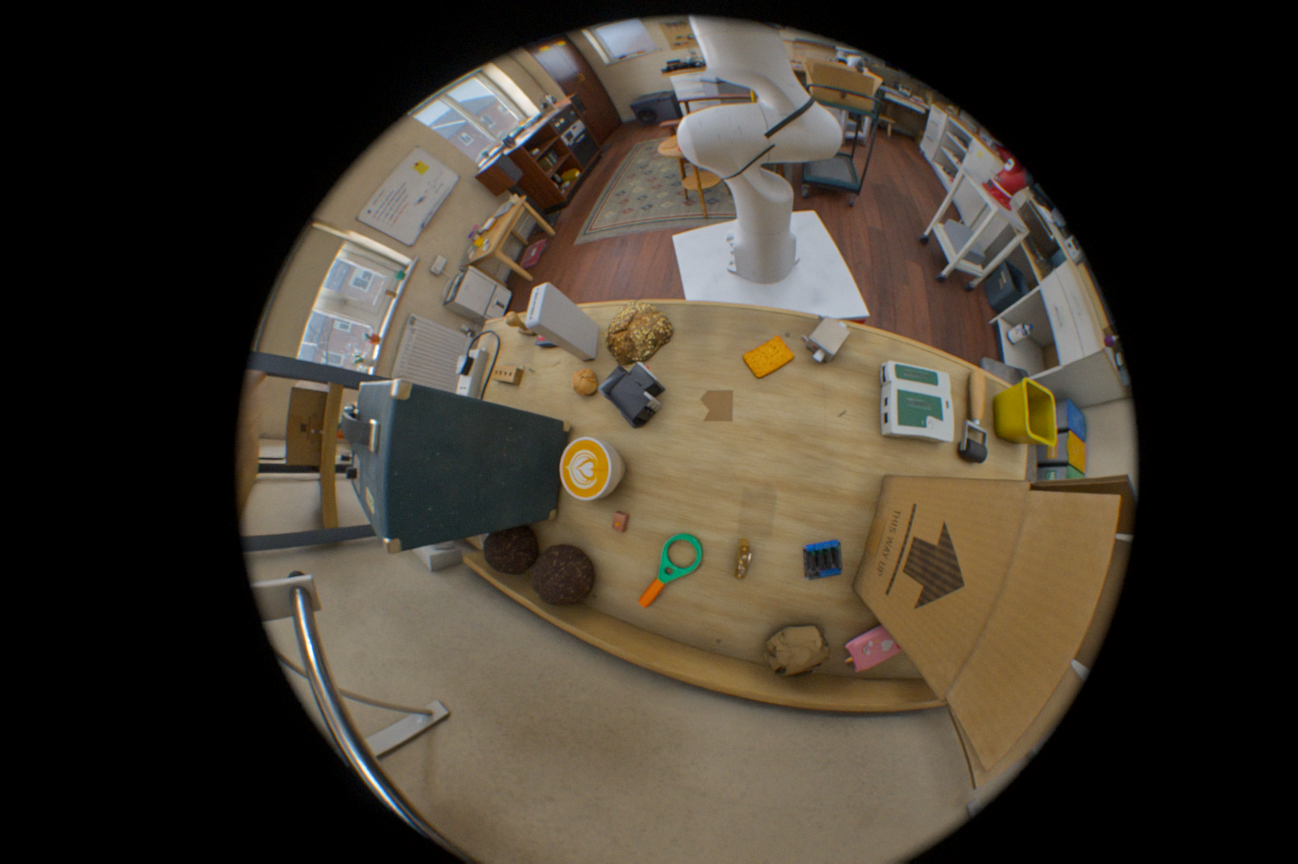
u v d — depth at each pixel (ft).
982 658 0.240
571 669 0.981
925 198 2.751
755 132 0.526
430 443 0.632
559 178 4.953
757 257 1.422
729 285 1.712
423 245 2.898
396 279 2.906
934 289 3.072
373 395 0.556
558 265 5.187
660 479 1.285
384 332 2.955
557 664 0.982
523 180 3.866
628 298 4.622
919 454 0.971
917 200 2.849
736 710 0.913
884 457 1.021
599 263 4.848
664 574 1.238
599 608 1.376
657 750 0.651
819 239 1.521
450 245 3.592
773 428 1.155
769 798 0.436
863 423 1.048
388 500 0.496
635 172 4.740
